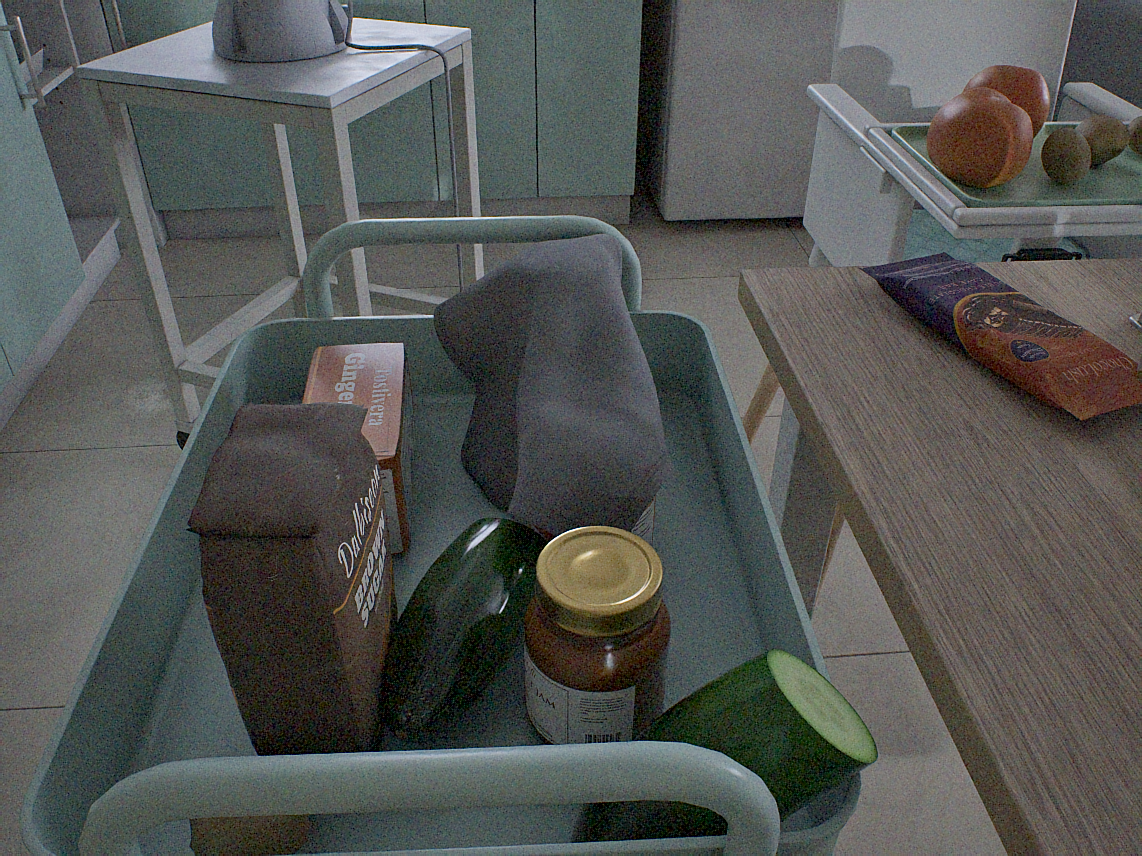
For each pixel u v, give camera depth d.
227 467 0.374
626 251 0.644
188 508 0.529
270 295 1.787
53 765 0.369
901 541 0.446
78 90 2.136
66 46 2.079
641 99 2.743
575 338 0.535
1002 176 0.781
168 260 2.377
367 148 2.338
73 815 0.384
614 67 2.276
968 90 0.795
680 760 0.294
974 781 0.364
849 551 1.517
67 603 1.412
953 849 1.099
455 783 0.287
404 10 2.157
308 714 0.402
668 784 0.291
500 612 0.460
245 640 0.374
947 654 0.389
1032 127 0.828
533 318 0.542
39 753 1.196
